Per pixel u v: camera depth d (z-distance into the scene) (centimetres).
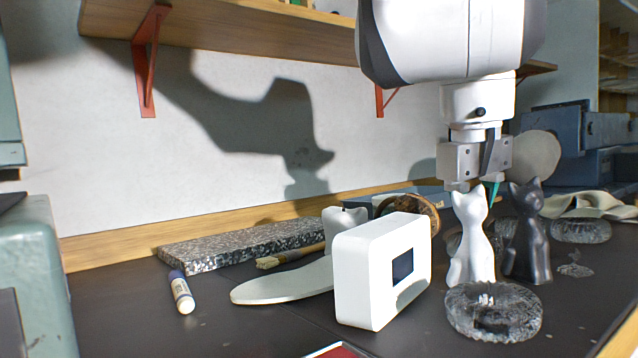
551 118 85.5
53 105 60.9
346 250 31.1
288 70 88.9
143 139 69.6
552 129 85.7
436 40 33.3
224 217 76.7
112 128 66.4
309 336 31.9
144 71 68.5
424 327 31.7
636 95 198.0
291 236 64.1
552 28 138.0
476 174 45.7
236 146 81.4
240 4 56.0
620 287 36.4
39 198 34.0
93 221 65.2
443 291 39.3
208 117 77.2
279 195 89.0
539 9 31.2
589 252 48.1
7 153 44.4
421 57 34.6
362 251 30.3
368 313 30.8
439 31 32.9
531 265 38.8
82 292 49.7
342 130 100.5
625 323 30.2
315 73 93.9
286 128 89.3
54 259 14.1
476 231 37.3
